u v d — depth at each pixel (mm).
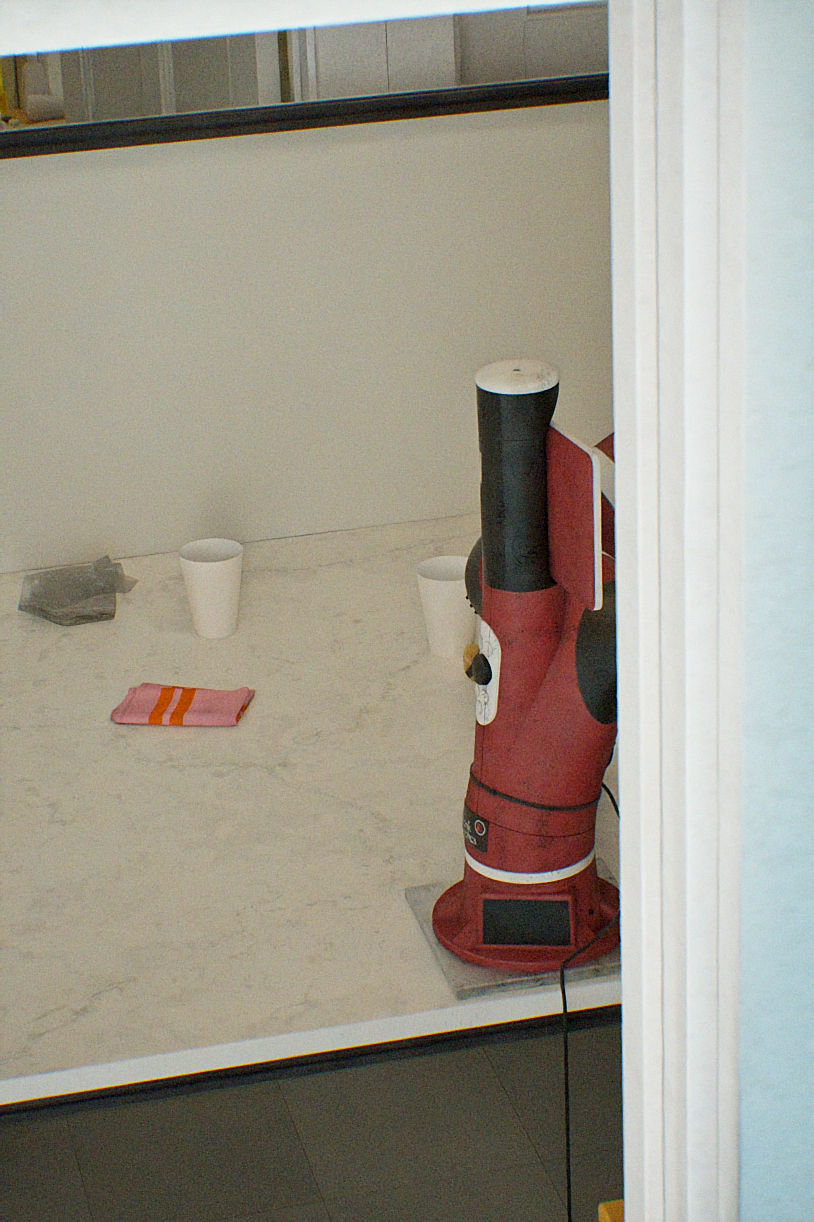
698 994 1341
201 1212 3887
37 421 3984
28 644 3824
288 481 4103
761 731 1264
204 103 4451
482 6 1116
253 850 3270
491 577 2896
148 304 3960
